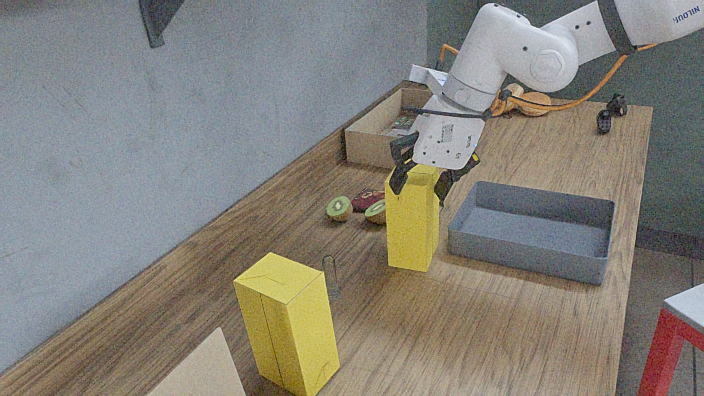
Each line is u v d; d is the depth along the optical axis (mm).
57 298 715
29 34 622
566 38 668
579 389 676
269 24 1006
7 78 609
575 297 828
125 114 758
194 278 938
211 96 904
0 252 637
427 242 887
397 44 1533
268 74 1031
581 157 1253
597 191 1109
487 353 741
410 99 1540
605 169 1192
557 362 718
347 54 1288
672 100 2003
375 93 1463
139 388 731
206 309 868
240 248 1019
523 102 757
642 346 1836
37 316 694
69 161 695
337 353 720
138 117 779
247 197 1031
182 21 820
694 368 1738
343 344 776
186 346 796
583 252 923
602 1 705
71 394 731
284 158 1130
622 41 712
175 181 866
